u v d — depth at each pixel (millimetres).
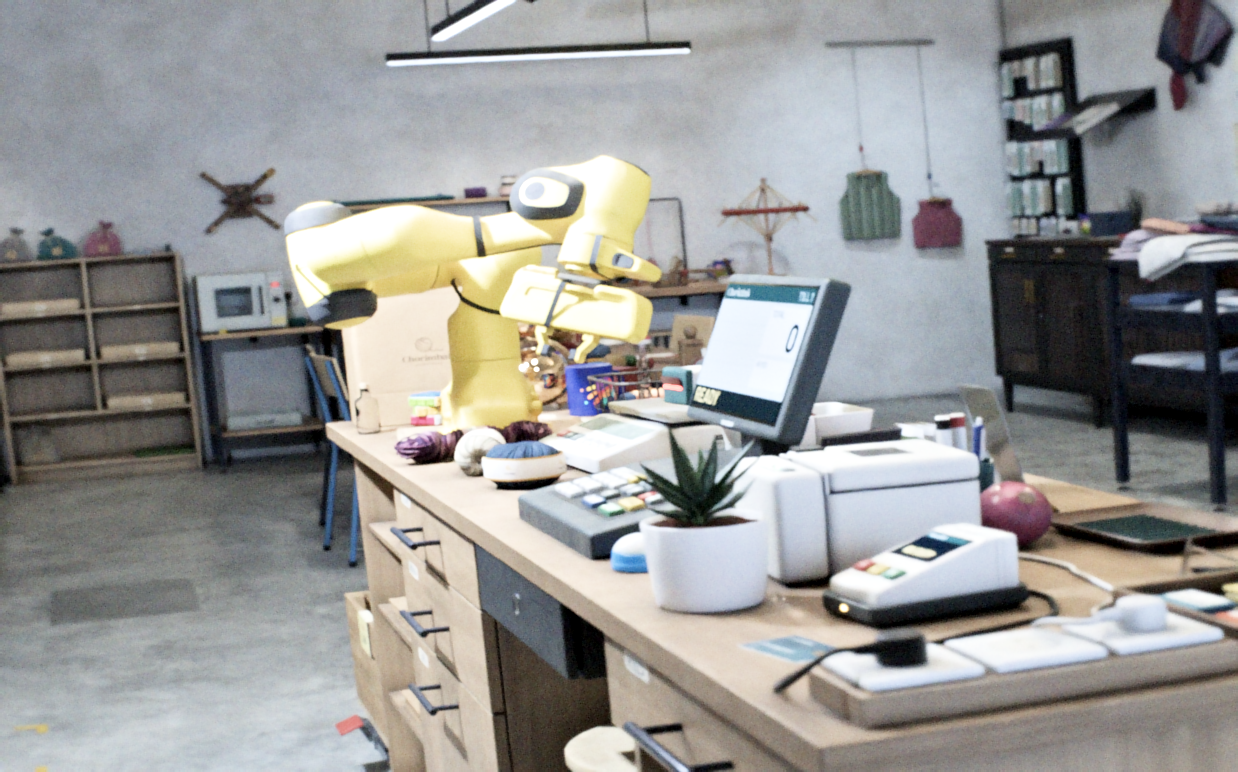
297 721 4399
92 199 9447
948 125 10593
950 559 1588
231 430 9309
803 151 10387
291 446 9823
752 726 1362
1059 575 1733
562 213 2557
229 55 9553
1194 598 1504
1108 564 1766
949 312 10697
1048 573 1746
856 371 10584
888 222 10478
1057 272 8961
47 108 9345
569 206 2552
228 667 4999
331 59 9688
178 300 9376
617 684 1801
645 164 10166
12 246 9116
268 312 9276
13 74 9285
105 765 4086
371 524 3525
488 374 3059
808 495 1752
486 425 2996
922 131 10556
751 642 1550
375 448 3088
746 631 1592
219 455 9213
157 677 4920
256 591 6067
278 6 9592
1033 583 1706
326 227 2784
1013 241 9330
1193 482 7059
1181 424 8776
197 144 9556
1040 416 9448
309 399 9772
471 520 2287
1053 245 8949
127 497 8508
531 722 2451
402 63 9784
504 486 2540
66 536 7445
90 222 9455
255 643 5283
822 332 2016
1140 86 9332
